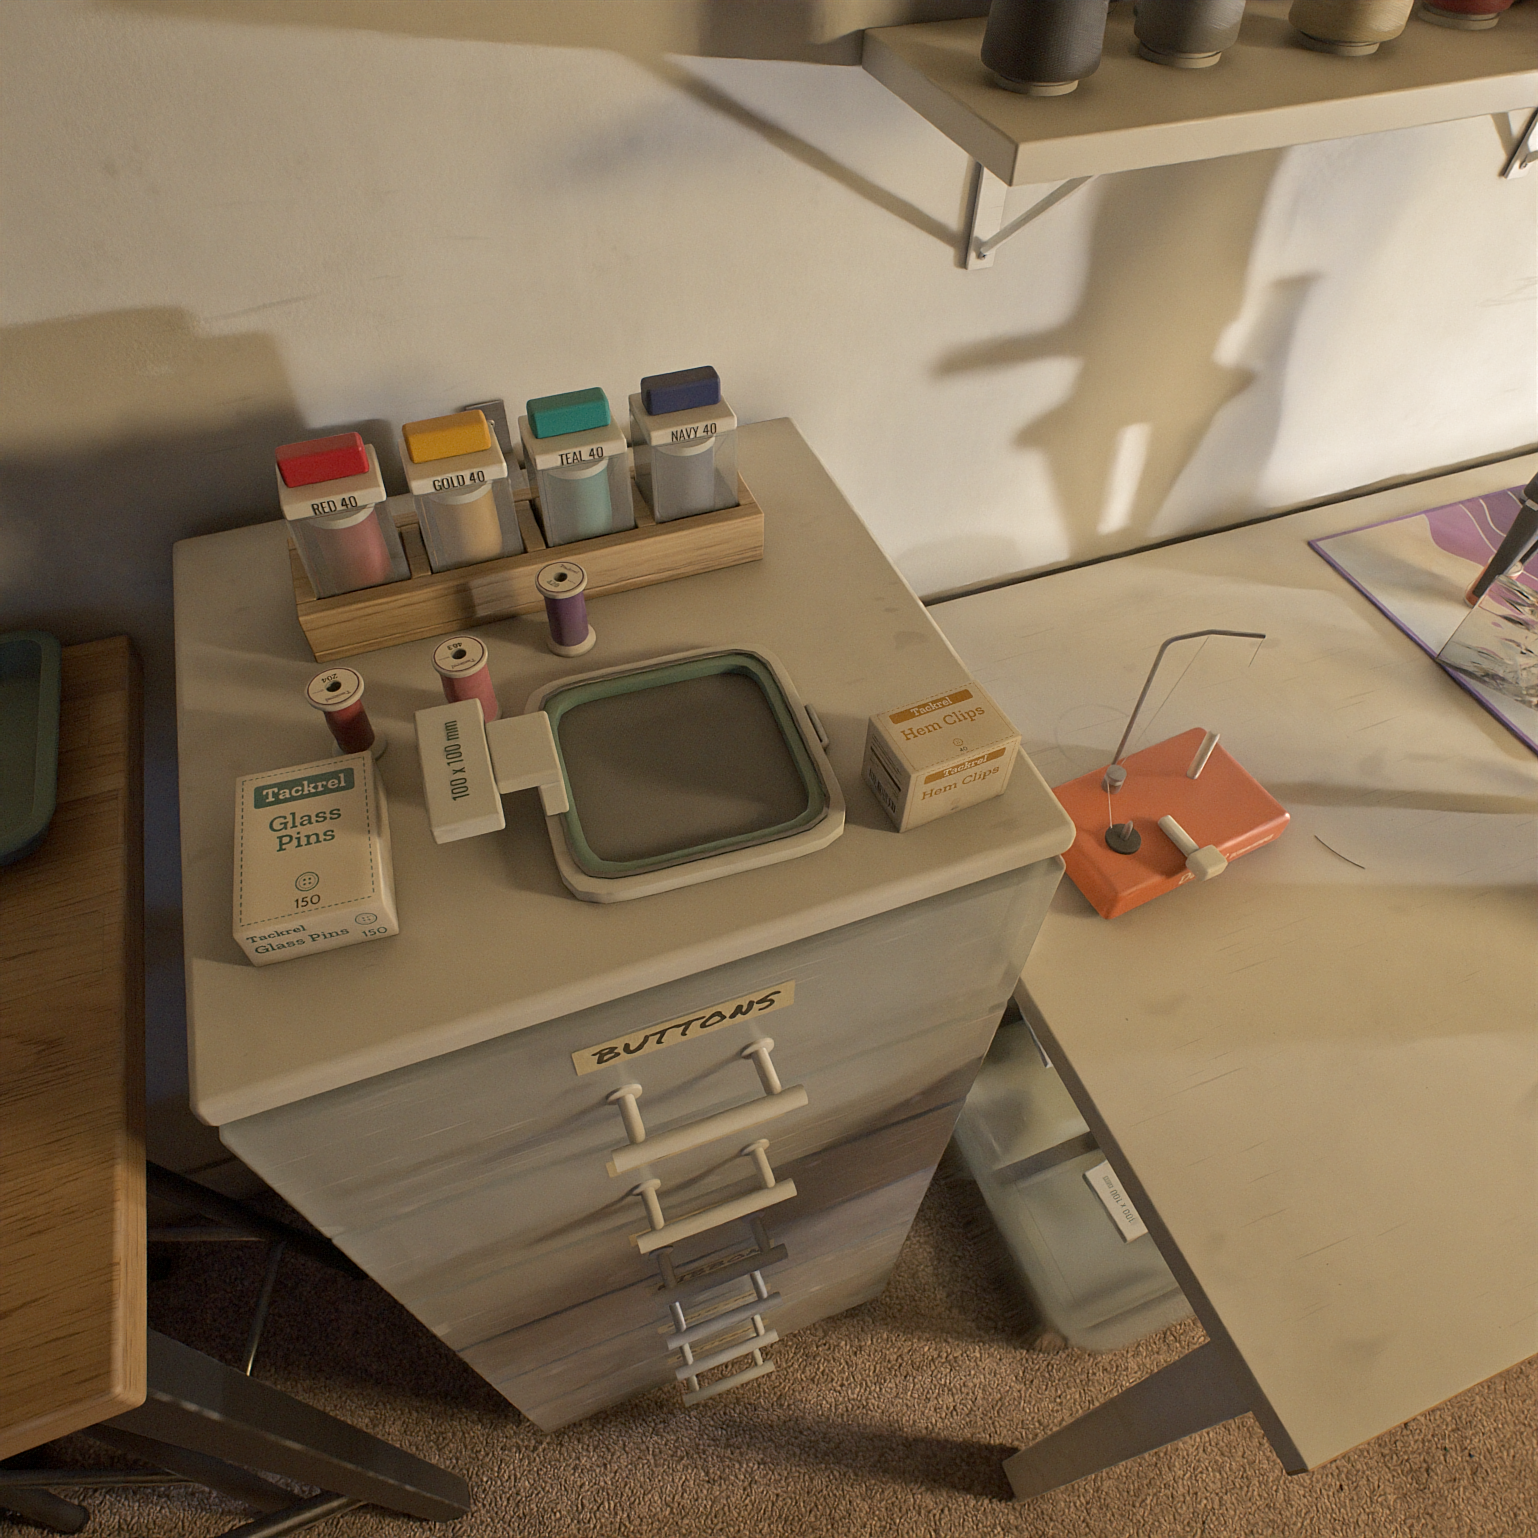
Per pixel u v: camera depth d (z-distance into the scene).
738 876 0.489
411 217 0.573
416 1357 1.210
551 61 0.542
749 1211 0.642
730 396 0.730
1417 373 0.975
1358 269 0.852
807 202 0.647
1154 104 0.514
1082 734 0.847
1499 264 0.906
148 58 0.484
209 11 0.479
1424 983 0.708
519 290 0.623
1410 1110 0.651
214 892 0.479
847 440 0.795
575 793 0.516
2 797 0.599
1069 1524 1.119
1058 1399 1.193
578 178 0.589
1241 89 0.529
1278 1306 0.579
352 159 0.542
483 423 0.535
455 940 0.465
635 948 0.464
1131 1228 1.021
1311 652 0.912
